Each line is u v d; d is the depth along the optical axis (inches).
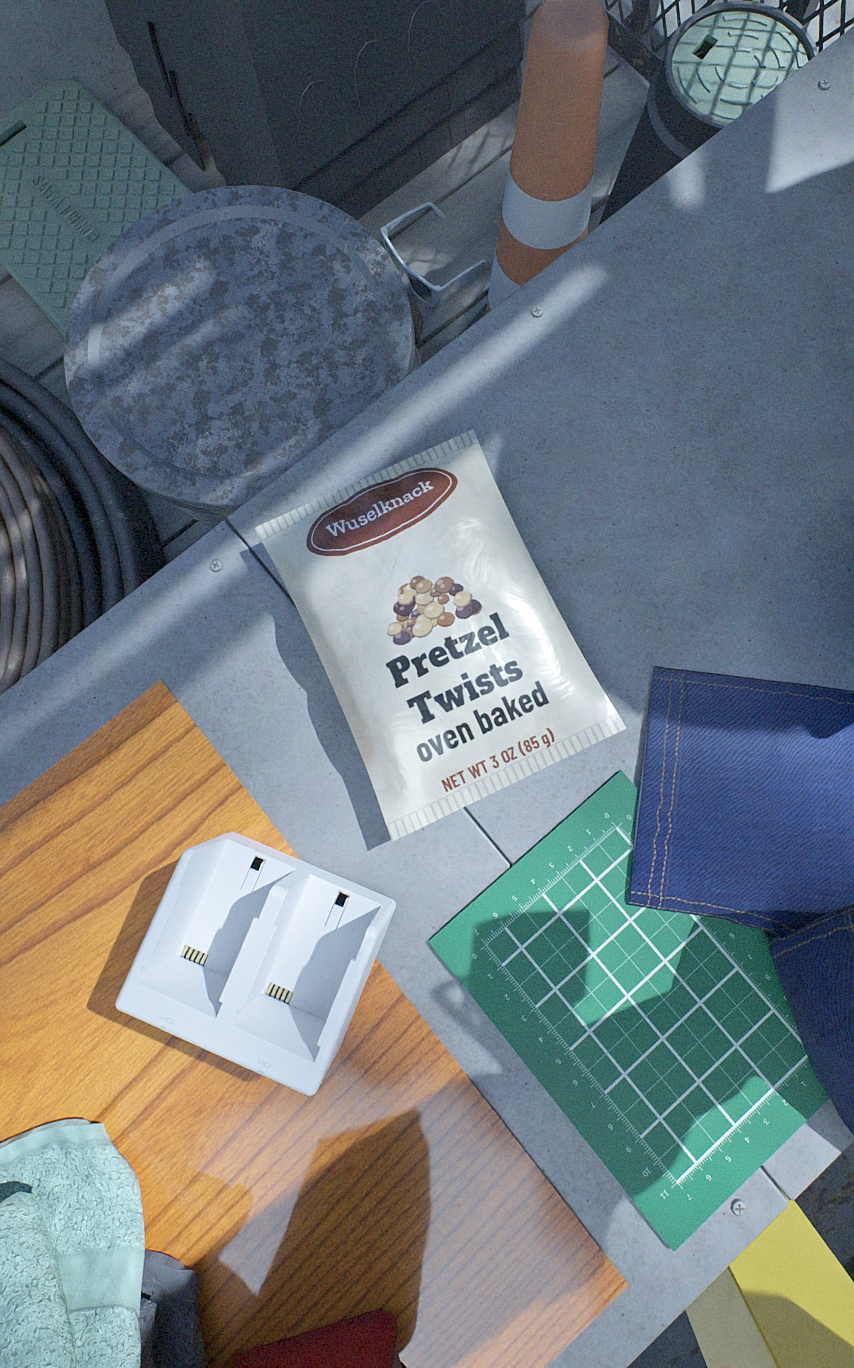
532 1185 10.54
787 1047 10.74
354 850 11.47
